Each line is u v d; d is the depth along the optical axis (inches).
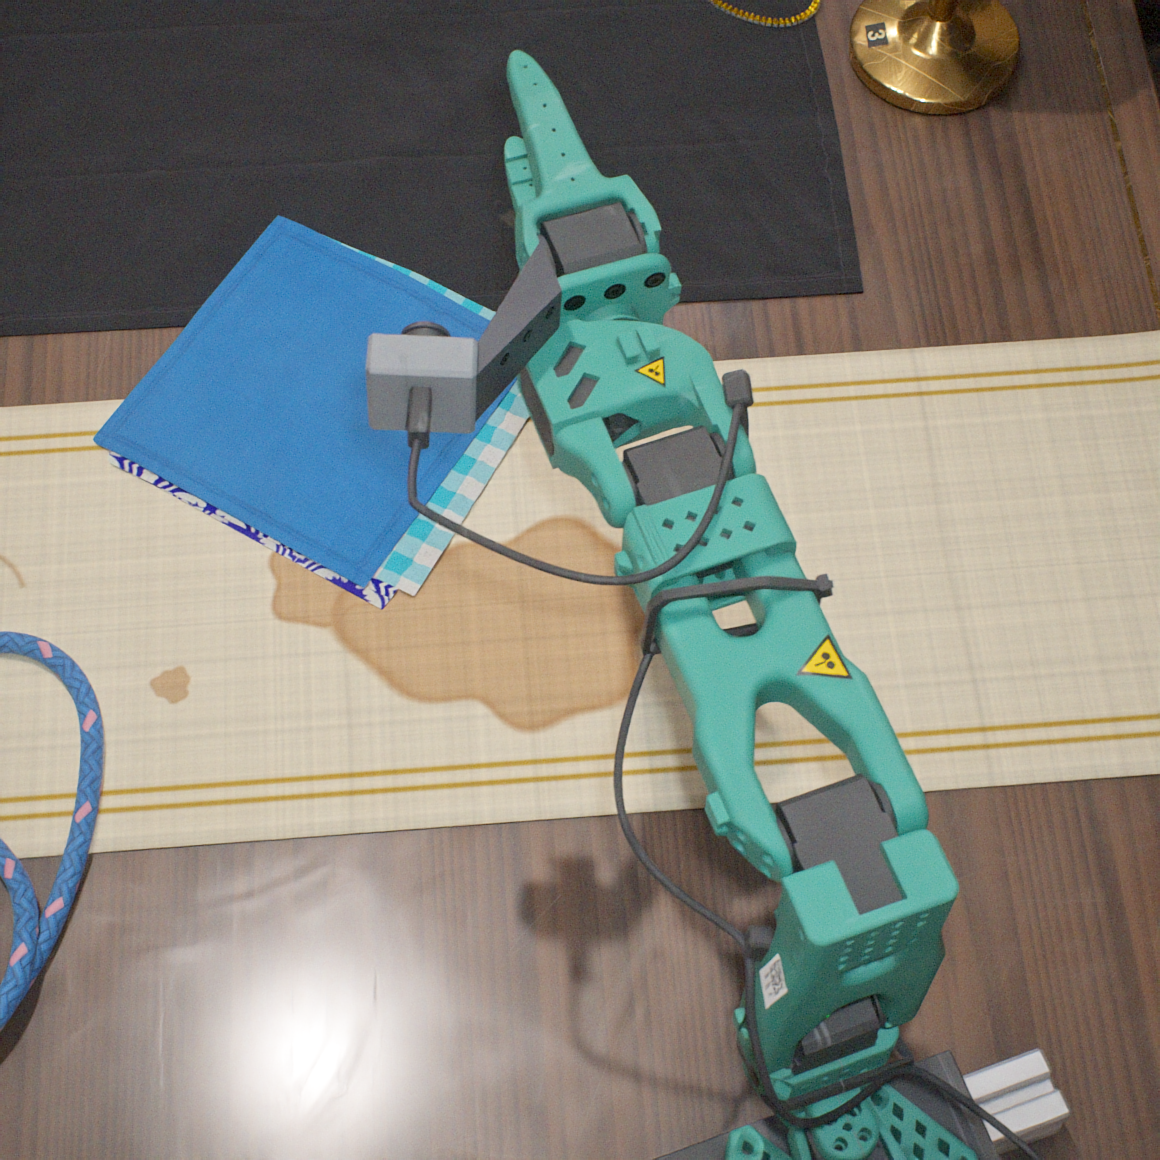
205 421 41.90
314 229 44.36
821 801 26.50
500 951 37.06
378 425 28.70
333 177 44.94
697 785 38.50
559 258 29.28
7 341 43.04
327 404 42.10
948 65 45.83
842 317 43.45
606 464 28.58
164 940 37.12
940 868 25.88
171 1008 36.54
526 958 37.00
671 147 45.31
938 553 40.83
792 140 45.44
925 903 25.67
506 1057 36.18
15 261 43.92
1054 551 40.86
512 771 38.60
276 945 37.09
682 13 47.18
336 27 46.90
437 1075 36.03
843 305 43.59
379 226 44.34
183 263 43.93
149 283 43.68
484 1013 36.54
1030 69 46.61
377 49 46.60
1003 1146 35.03
